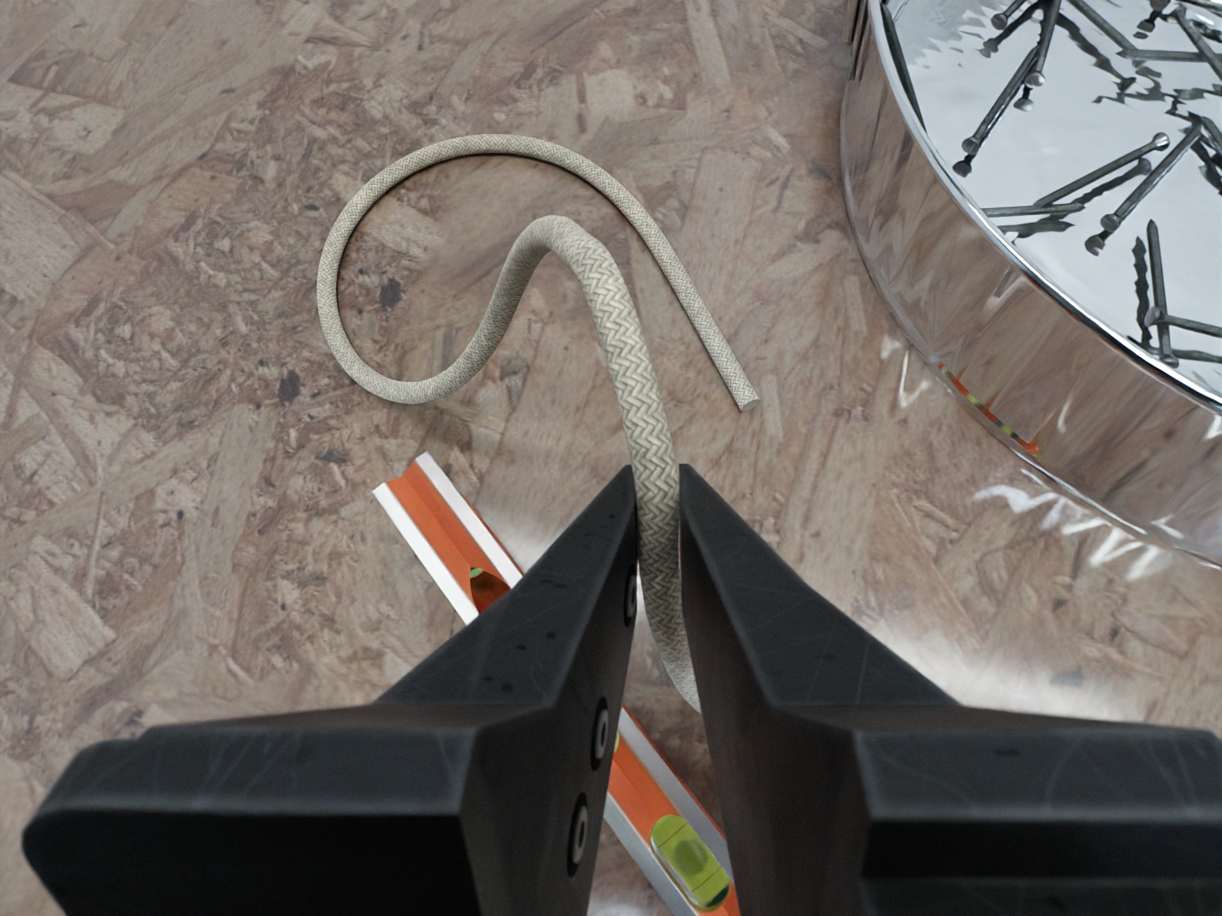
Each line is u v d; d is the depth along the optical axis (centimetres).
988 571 21.6
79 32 33.9
